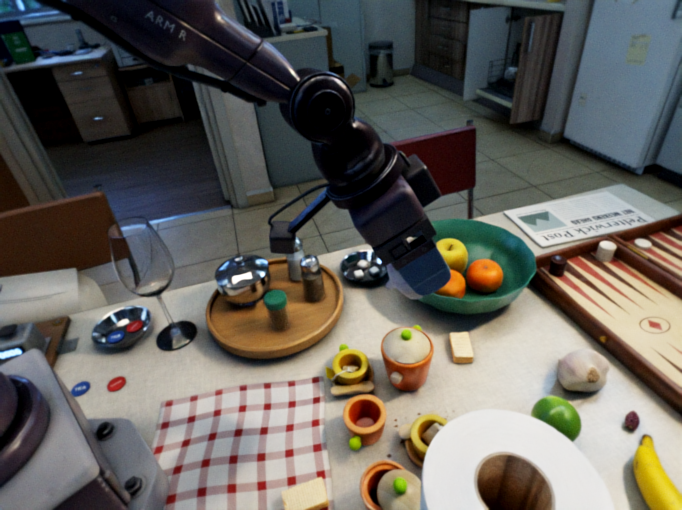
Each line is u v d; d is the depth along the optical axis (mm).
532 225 905
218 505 492
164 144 3791
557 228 888
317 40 2426
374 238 334
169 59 257
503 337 665
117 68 4070
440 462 289
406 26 4865
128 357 697
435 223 831
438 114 3835
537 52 2835
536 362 621
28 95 4096
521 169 2779
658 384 555
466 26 3910
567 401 513
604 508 258
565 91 2882
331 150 312
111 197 2957
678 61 2160
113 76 3847
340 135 307
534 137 3206
